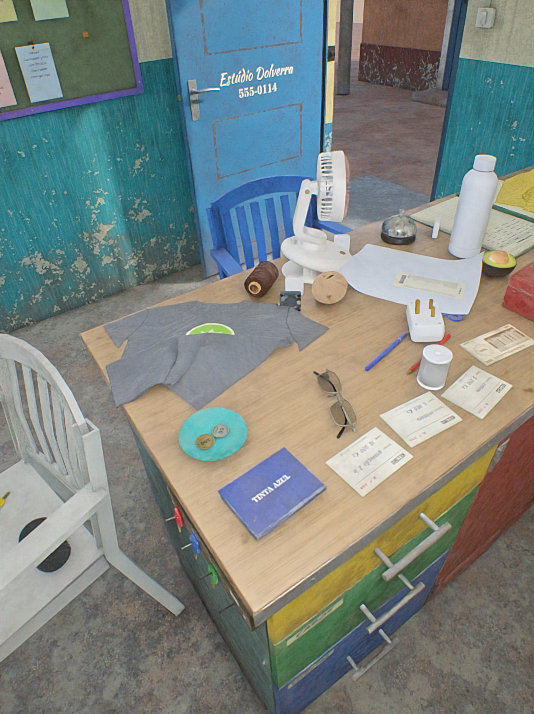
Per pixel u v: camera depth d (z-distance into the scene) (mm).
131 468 1734
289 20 2240
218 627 1246
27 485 1182
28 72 1880
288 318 891
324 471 621
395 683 1158
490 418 677
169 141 2415
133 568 1094
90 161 2243
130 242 2589
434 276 989
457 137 2004
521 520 1489
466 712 1096
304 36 2336
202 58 2093
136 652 1245
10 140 2001
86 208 2352
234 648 1119
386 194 3680
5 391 1105
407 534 724
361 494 589
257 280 927
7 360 1064
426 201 3542
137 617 1318
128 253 2617
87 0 1876
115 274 2638
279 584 507
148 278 2775
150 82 2207
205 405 727
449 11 5839
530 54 1617
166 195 2565
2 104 1887
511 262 954
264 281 929
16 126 1986
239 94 2294
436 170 2166
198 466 637
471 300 907
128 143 2302
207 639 1265
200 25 2011
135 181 2424
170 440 675
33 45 1840
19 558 786
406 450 641
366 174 4108
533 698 1106
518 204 1239
